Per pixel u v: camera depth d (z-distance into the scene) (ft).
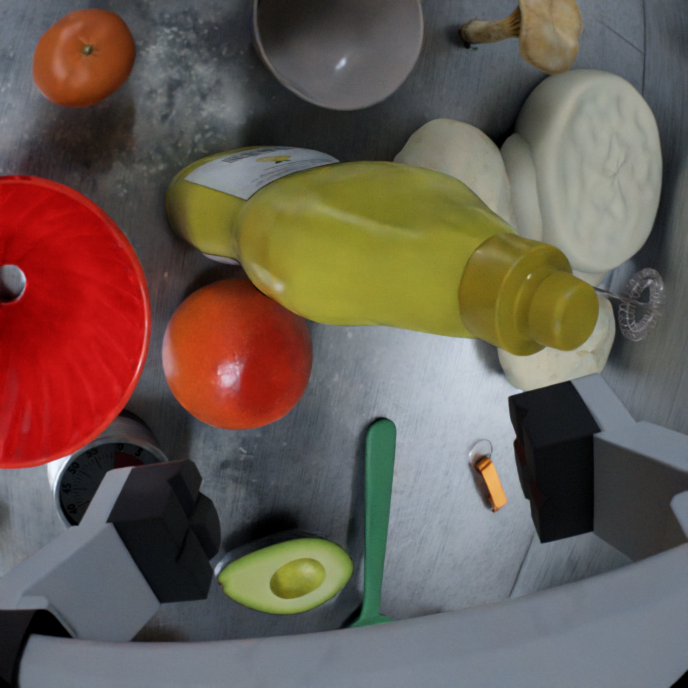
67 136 0.912
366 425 1.415
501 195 1.217
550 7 1.020
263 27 0.984
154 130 0.987
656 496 0.218
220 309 0.943
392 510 1.547
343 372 1.338
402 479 1.529
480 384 1.568
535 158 1.292
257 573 1.251
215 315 0.938
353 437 1.407
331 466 1.400
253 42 0.922
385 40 1.044
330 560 1.326
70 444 0.767
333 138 1.160
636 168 1.441
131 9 0.890
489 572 1.876
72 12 0.775
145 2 0.897
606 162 1.372
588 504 0.261
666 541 0.191
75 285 0.830
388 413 1.438
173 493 0.287
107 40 0.790
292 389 0.984
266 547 1.241
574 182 1.323
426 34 1.187
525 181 1.303
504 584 1.953
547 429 0.258
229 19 0.984
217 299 0.958
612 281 1.730
